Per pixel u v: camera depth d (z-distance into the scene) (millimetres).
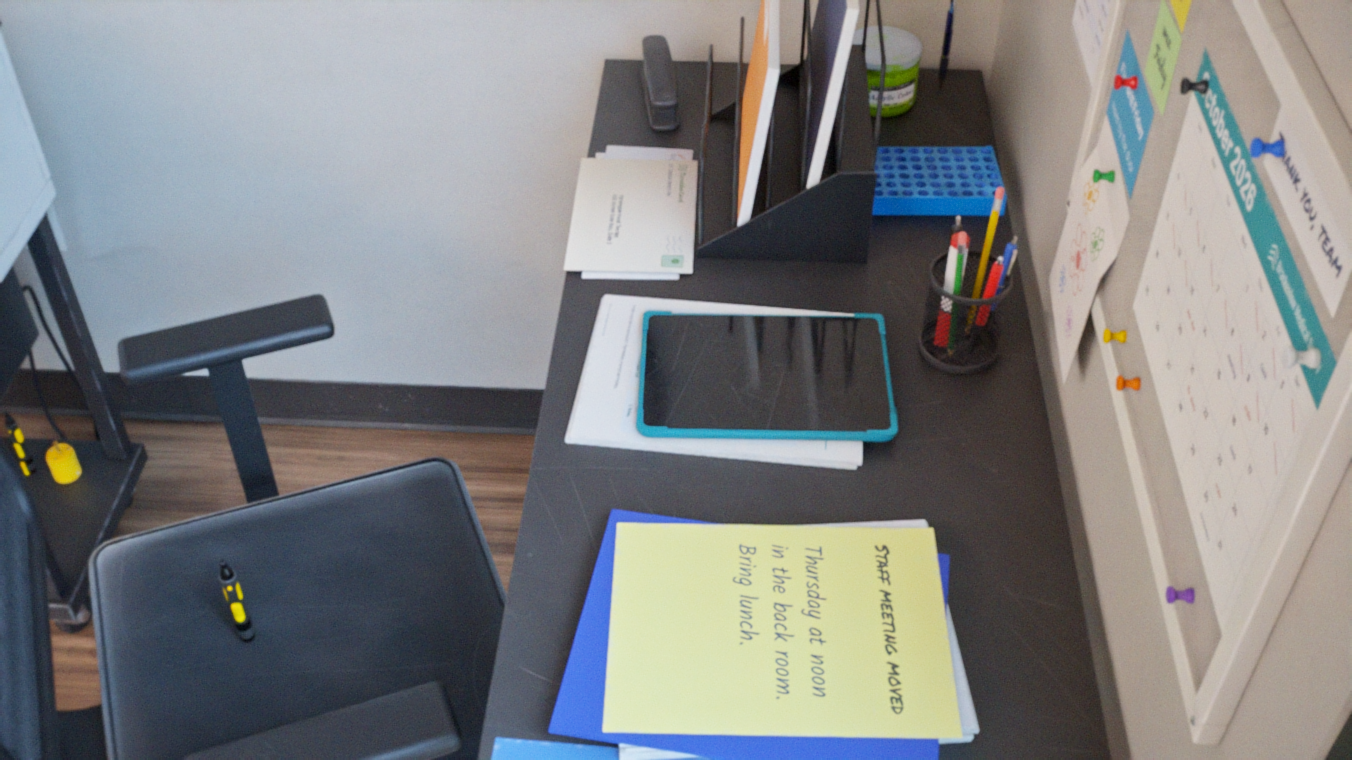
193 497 2345
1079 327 1292
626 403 1410
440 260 2214
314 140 2076
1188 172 1016
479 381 2384
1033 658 1195
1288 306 820
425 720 1239
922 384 1441
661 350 1452
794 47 1926
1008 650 1201
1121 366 1175
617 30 1925
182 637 1556
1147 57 1134
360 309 2292
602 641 1177
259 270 2249
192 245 2223
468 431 2452
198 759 1210
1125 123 1190
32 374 2274
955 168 1675
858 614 1196
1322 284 772
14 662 1342
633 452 1372
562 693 1140
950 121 1794
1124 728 1164
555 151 2064
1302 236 803
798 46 1925
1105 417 1266
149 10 1946
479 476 2378
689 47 1936
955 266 1367
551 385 1441
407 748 1220
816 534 1261
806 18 1550
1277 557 808
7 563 1424
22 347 2041
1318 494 771
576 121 2027
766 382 1417
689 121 1795
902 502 1324
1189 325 1002
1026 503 1322
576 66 1967
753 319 1487
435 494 1727
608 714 1124
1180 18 1047
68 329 2053
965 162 1684
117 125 2078
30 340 2064
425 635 1565
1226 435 917
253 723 1477
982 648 1202
